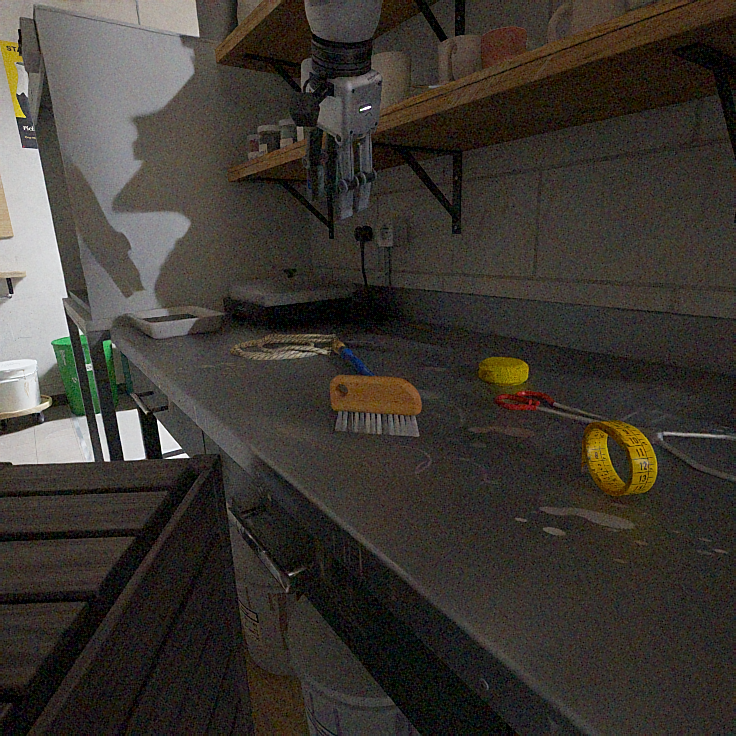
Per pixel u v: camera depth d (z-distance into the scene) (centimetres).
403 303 122.8
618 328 78.7
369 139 55.4
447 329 108.3
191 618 42.8
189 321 110.9
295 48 119.9
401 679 38.4
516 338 95.9
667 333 72.8
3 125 293.8
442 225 109.5
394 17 104.9
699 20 42.0
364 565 33.8
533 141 87.3
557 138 83.5
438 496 38.8
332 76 48.9
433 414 56.7
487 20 90.5
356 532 34.4
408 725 71.6
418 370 75.7
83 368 195.1
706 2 41.4
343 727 71.8
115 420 135.0
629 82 57.3
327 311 122.2
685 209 69.6
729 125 55.3
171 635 38.6
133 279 130.6
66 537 39.5
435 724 35.4
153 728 34.6
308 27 108.4
